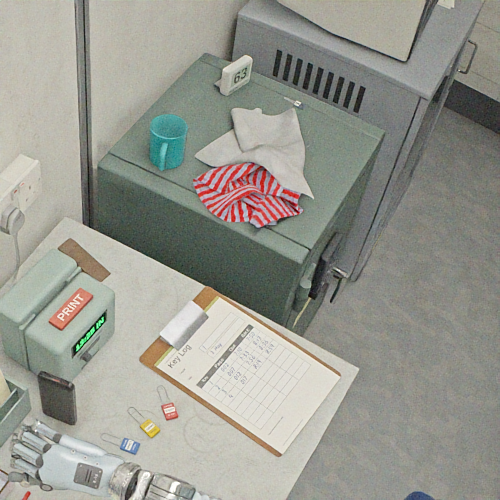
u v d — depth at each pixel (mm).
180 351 1538
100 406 1493
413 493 1744
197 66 1838
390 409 2337
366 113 1920
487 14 2497
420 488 2223
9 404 1435
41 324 1396
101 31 1440
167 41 1715
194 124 1742
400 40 1740
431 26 1887
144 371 1525
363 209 2199
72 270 1437
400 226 2656
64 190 1685
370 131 1740
